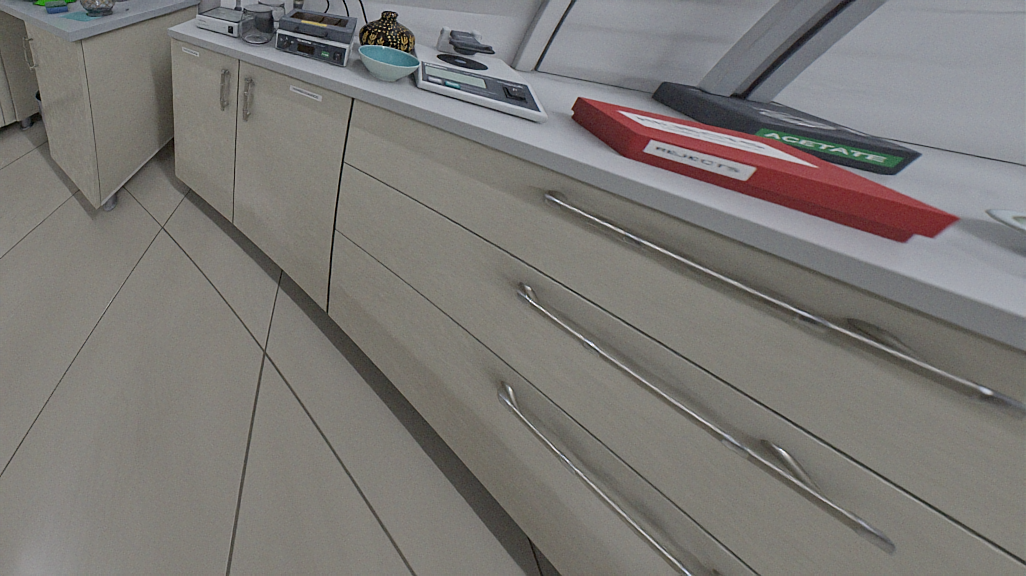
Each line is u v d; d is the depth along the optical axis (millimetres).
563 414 542
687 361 453
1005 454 384
